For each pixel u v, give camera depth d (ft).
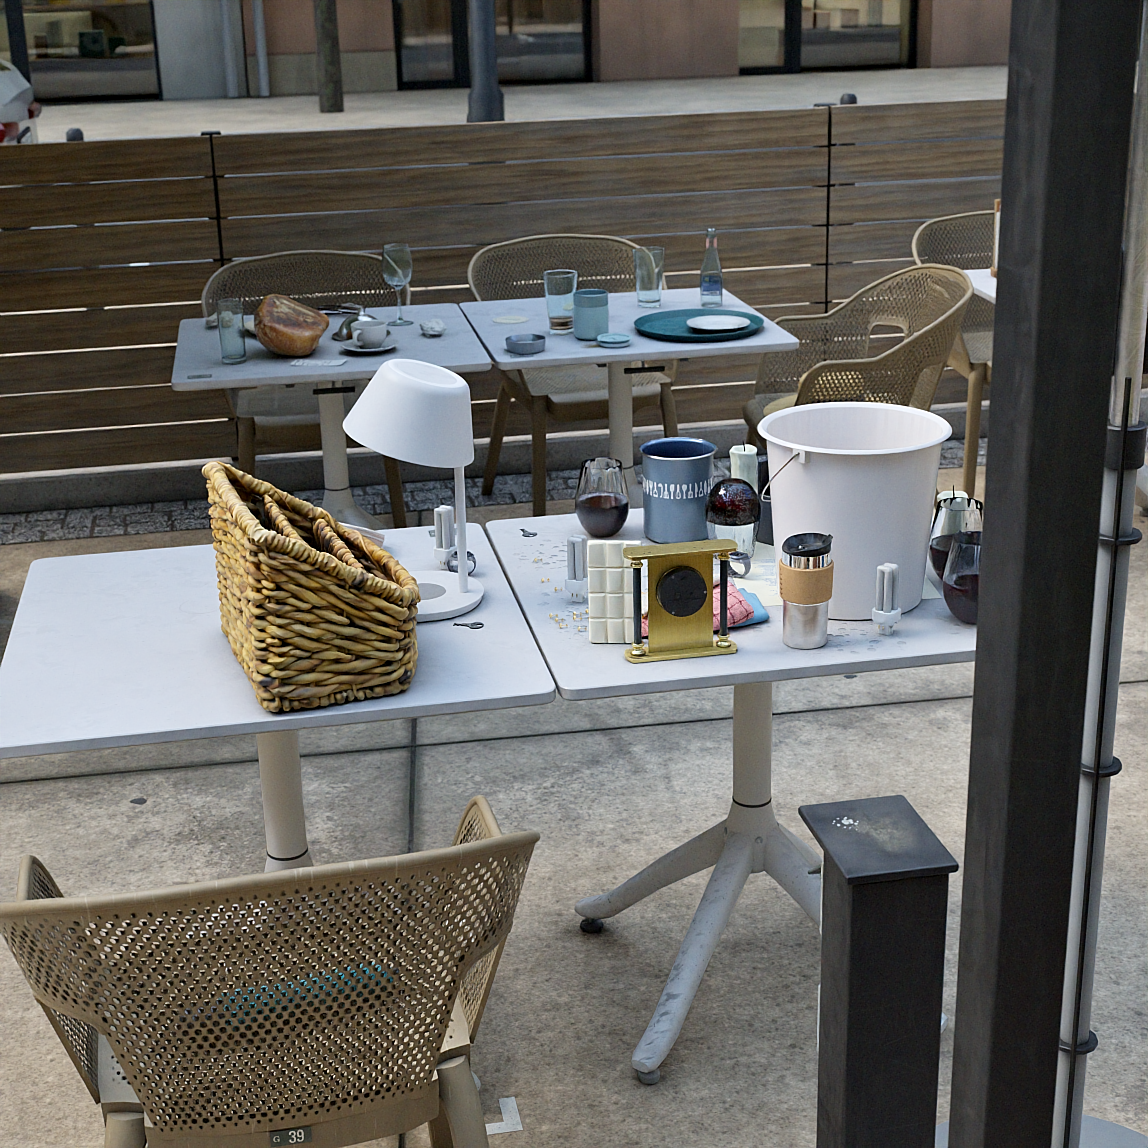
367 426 8.329
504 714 13.444
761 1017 9.607
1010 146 4.443
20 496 18.514
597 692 7.818
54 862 11.455
